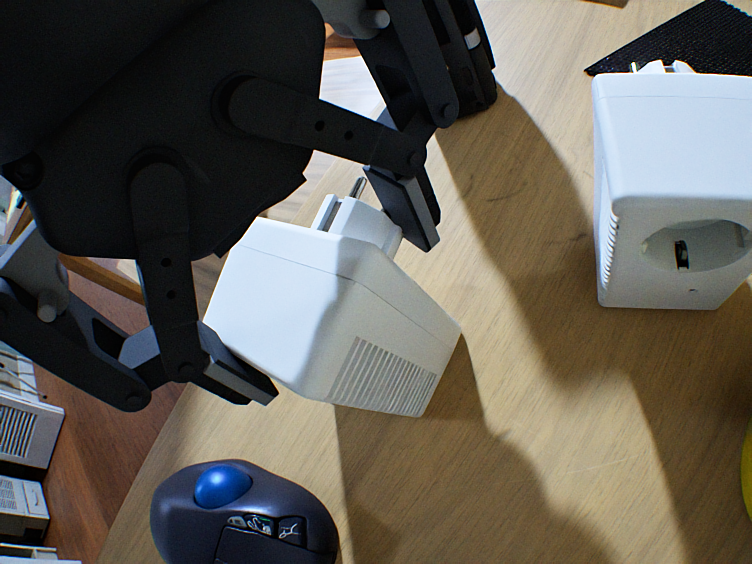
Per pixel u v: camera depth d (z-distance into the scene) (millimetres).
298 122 85
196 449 239
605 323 164
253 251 139
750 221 77
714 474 114
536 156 216
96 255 77
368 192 262
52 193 63
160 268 82
